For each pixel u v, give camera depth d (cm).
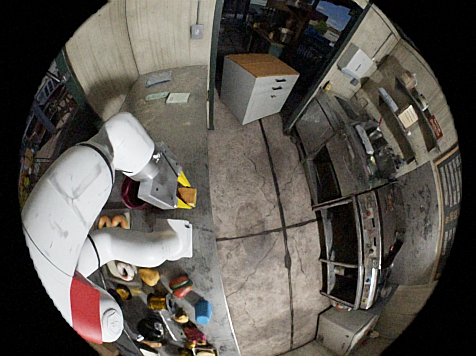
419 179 47.0
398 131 66.6
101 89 35.3
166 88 68.8
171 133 59.1
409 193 60.6
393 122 70.1
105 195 9.3
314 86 111.5
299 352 71.5
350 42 46.8
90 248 12.5
